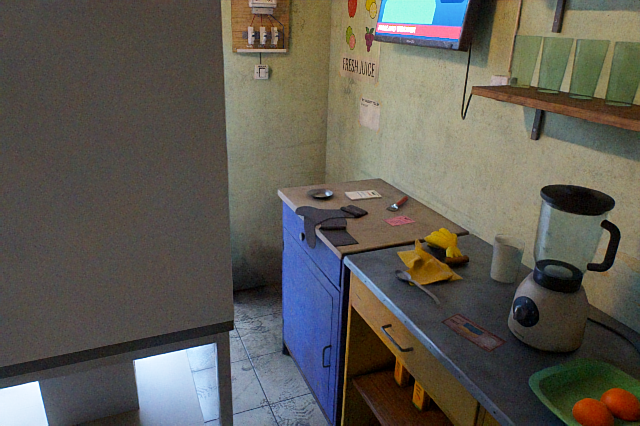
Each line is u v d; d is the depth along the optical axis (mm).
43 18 830
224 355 1243
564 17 1310
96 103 908
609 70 1211
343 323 1711
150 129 961
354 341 1674
